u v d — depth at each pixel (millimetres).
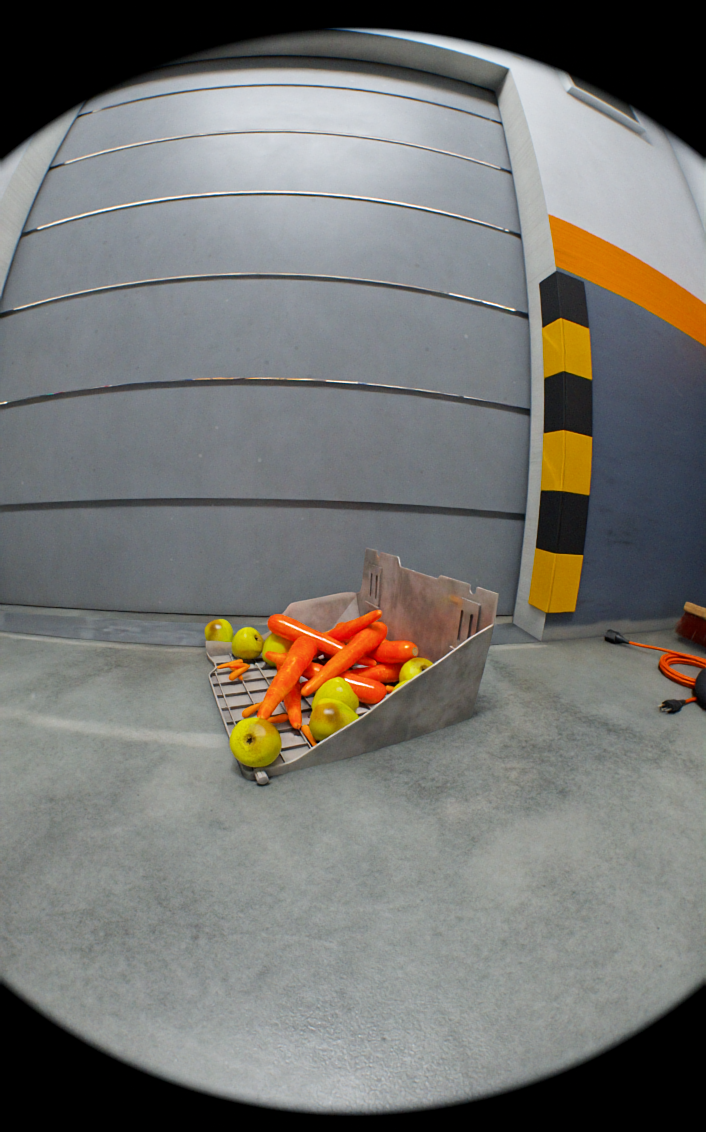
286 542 1002
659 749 445
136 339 812
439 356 935
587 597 923
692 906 182
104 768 389
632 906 211
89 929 180
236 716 555
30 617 837
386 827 361
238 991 165
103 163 606
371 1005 163
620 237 719
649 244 731
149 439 886
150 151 629
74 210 643
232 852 308
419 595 697
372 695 595
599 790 387
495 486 1040
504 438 1015
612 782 397
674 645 870
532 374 925
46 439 832
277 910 249
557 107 571
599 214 696
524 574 1020
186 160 666
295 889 274
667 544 939
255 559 999
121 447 877
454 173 783
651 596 965
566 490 841
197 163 677
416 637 710
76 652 692
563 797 386
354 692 599
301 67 573
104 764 396
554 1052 98
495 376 966
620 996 126
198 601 1000
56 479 861
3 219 498
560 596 897
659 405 845
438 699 531
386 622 800
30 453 830
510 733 537
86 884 224
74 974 133
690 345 821
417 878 291
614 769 422
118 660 690
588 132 605
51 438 834
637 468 872
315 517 999
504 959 193
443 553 1067
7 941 129
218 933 215
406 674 600
